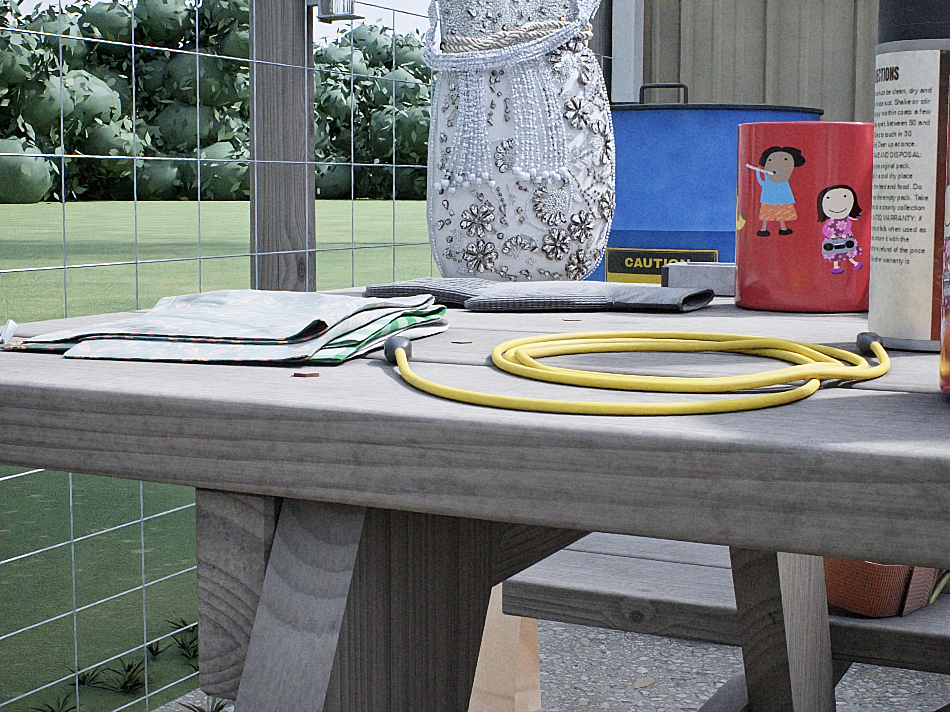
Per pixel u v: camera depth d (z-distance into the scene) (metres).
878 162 0.744
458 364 0.690
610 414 0.529
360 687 0.576
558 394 0.583
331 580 0.568
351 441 0.546
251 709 0.563
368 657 0.580
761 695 1.227
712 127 3.177
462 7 1.124
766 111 3.192
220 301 0.831
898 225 0.732
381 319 0.737
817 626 1.283
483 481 0.524
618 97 3.828
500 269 1.130
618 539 1.670
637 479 0.498
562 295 0.952
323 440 0.551
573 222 1.145
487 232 1.120
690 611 1.416
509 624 2.202
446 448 0.529
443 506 0.532
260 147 2.582
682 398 0.573
